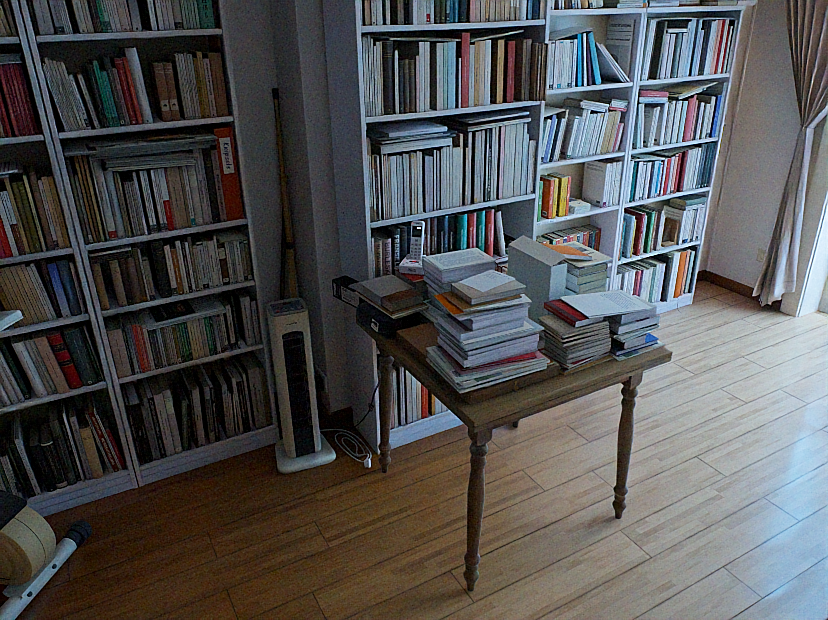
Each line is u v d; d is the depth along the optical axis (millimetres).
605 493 2605
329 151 2558
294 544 2389
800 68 3556
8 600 2100
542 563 2288
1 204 2093
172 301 2474
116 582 2243
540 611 2108
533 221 2801
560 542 2375
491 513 2516
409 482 2687
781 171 3886
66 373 2393
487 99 2477
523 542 2378
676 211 3885
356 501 2590
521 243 2296
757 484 2635
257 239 2863
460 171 2535
